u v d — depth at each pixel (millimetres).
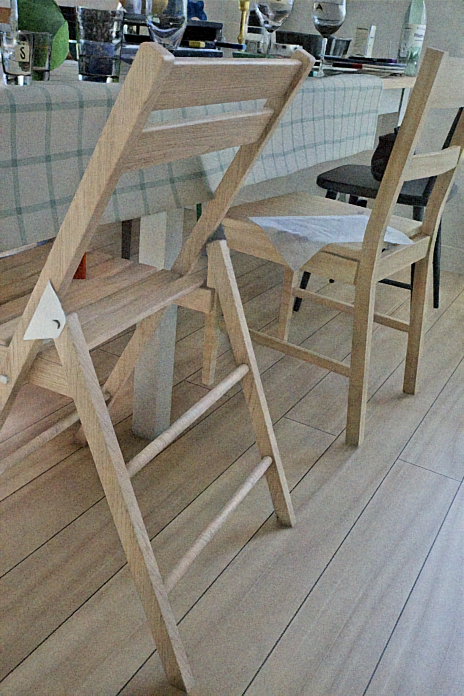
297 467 1476
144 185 1047
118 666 983
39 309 817
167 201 1078
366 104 1844
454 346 2159
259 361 1929
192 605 1099
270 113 1015
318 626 1084
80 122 911
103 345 1927
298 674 999
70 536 1216
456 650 1067
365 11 2722
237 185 1096
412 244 1584
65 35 1066
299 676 997
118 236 2886
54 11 1050
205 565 1183
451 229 2835
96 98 926
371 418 1698
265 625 1076
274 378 1843
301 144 1494
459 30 2578
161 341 1411
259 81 893
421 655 1052
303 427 1628
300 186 3106
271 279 2574
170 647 933
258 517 1312
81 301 1038
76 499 1309
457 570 1231
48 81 965
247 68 833
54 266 785
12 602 1070
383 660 1037
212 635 1049
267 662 1013
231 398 1722
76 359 821
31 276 1133
